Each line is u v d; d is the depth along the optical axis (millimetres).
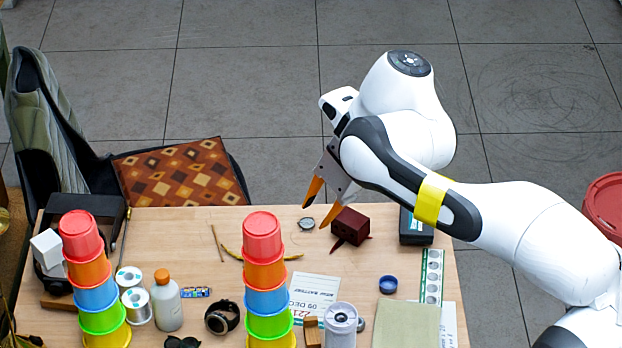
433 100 1394
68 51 4082
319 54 4055
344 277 2114
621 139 3650
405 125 1358
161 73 3957
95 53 4066
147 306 1998
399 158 1307
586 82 3919
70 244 1744
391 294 2078
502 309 3030
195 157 2797
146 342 1979
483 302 3052
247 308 1865
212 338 1988
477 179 3481
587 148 3610
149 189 2682
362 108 1448
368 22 4236
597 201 3048
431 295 2073
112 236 2148
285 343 1930
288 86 3890
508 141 3639
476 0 4378
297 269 2132
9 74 2371
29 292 2076
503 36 4162
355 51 4071
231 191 2690
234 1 4365
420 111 1385
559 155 3579
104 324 1893
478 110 3778
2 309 2781
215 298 2069
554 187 3449
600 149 3606
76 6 4345
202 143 2842
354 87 3885
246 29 4195
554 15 4292
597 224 2940
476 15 4284
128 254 2163
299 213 2262
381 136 1325
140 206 2643
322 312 2039
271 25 4218
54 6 4348
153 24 4228
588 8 4340
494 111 3773
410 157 1353
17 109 2258
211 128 3694
